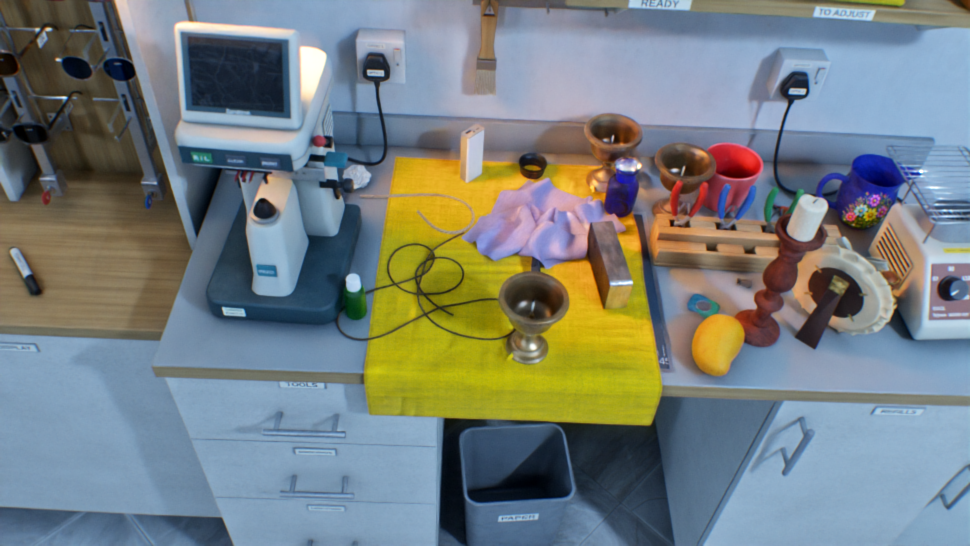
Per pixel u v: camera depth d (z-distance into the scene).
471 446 1.938
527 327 1.204
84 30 1.370
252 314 1.293
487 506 1.776
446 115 1.602
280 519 1.666
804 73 1.460
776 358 1.308
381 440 1.438
